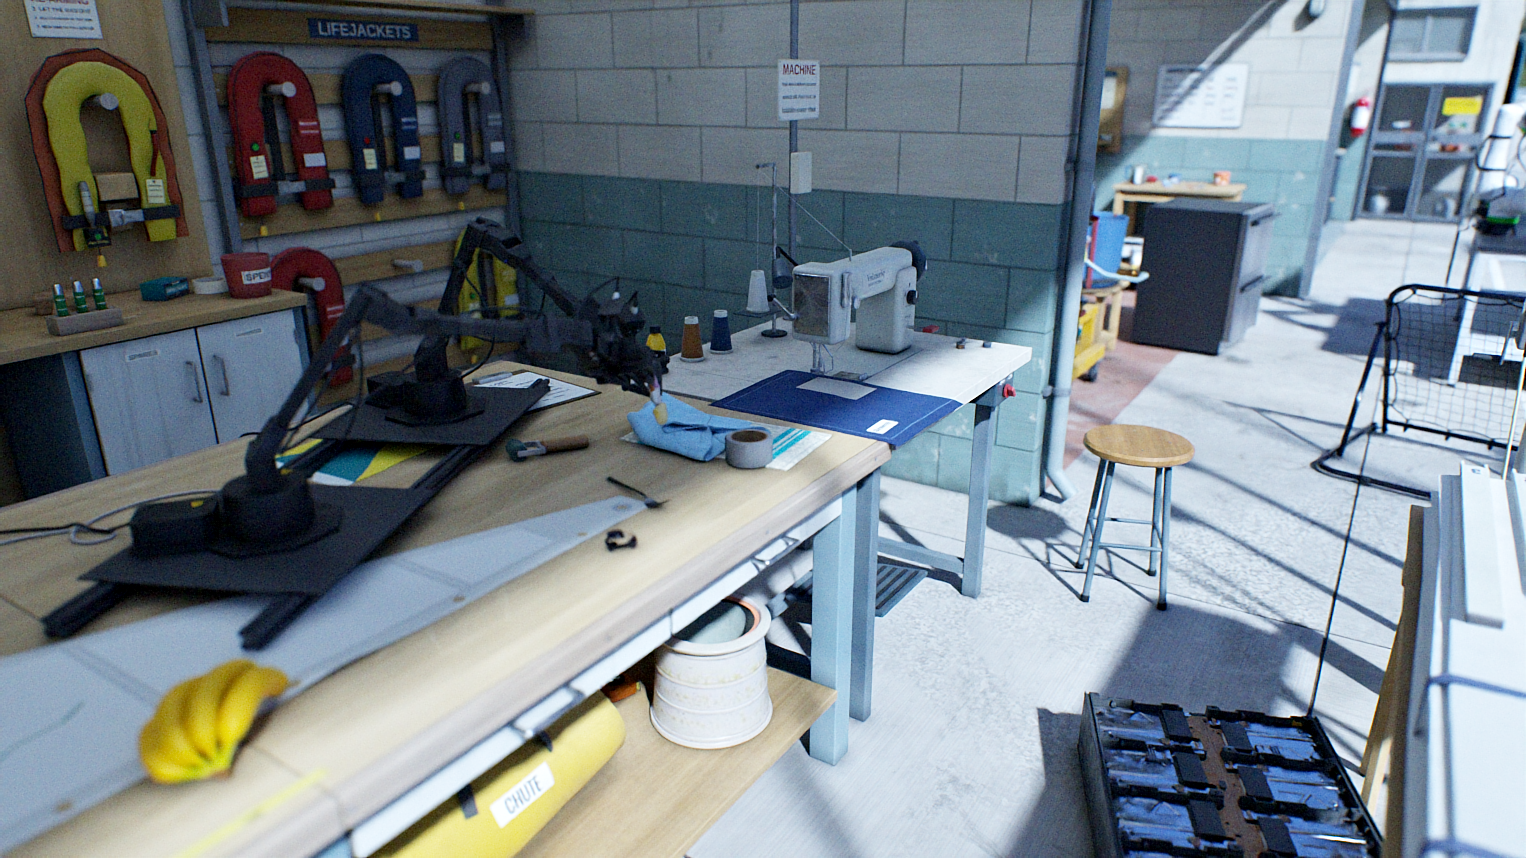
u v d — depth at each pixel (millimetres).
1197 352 5897
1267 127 7124
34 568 1569
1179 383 5294
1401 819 1287
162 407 2984
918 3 3435
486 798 1680
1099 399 5029
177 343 2987
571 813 1883
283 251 3747
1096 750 2144
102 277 3278
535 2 4351
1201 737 2220
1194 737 2220
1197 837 1923
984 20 3331
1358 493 3884
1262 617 2986
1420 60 11305
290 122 3742
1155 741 2207
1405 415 4782
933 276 3694
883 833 2132
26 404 2977
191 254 3504
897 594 2780
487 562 1585
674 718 2072
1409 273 8293
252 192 3574
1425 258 8989
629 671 2335
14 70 2973
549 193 4627
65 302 2766
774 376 2571
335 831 1068
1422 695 1409
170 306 3120
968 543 3053
